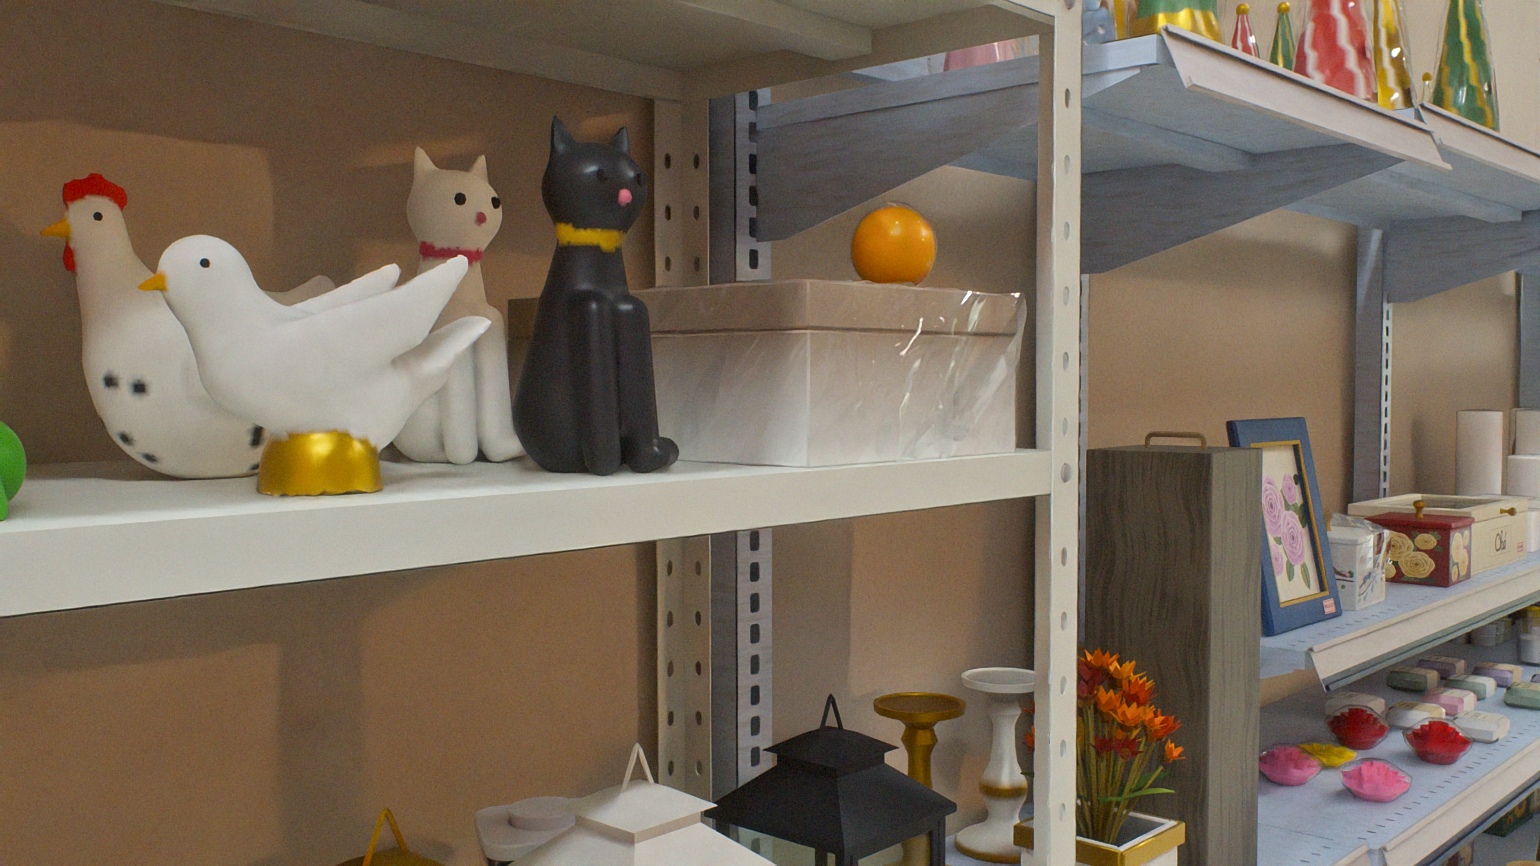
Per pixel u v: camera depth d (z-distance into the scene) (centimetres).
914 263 79.1
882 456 74.6
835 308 71.4
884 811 84.3
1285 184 131.3
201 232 83.1
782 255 120.8
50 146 76.8
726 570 111.2
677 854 73.6
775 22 88.9
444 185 73.6
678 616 111.1
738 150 109.0
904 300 75.6
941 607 139.6
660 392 77.5
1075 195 85.6
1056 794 86.0
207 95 83.2
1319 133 122.4
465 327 60.6
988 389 81.8
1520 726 173.2
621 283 67.3
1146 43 87.2
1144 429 169.5
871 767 87.0
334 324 53.9
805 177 107.1
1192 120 116.0
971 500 78.7
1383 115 114.5
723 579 111.4
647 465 66.6
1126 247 142.8
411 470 69.4
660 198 108.3
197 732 83.9
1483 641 224.4
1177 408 175.6
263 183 85.9
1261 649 135.2
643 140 108.7
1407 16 231.9
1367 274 214.5
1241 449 116.2
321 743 89.9
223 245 52.2
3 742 75.9
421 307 56.4
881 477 72.6
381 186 91.9
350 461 55.0
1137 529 114.5
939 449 78.4
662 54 103.5
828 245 125.3
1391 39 147.3
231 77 84.2
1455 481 257.4
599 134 105.4
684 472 67.4
